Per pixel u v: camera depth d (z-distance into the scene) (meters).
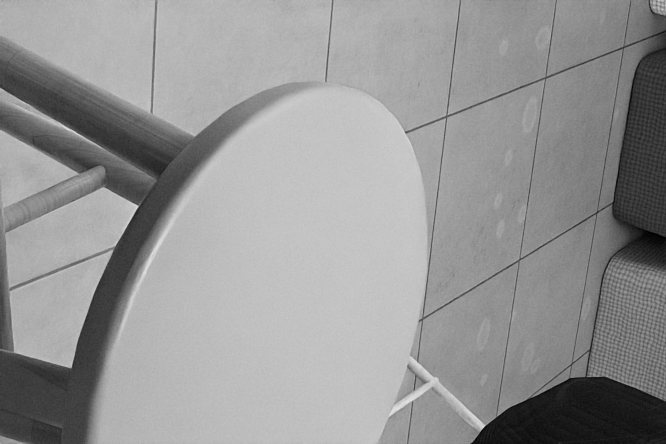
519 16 1.960
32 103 0.813
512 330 2.263
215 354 0.724
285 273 0.760
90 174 0.994
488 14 1.878
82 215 1.295
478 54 1.886
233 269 0.716
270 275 0.747
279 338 0.773
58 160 1.049
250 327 0.745
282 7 1.472
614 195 2.493
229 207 0.697
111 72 1.273
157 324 0.674
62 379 0.732
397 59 1.706
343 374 0.848
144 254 0.654
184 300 0.687
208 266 0.696
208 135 0.689
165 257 0.664
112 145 0.783
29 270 1.254
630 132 2.436
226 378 0.739
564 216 2.316
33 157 1.218
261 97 0.718
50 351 1.310
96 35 1.242
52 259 1.277
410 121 1.778
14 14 1.150
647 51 2.434
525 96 2.052
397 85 1.724
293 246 0.759
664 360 2.522
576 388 0.115
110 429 0.665
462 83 1.870
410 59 1.733
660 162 2.416
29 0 1.160
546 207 2.239
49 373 0.735
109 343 0.650
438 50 1.788
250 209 0.714
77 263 1.308
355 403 0.872
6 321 0.923
